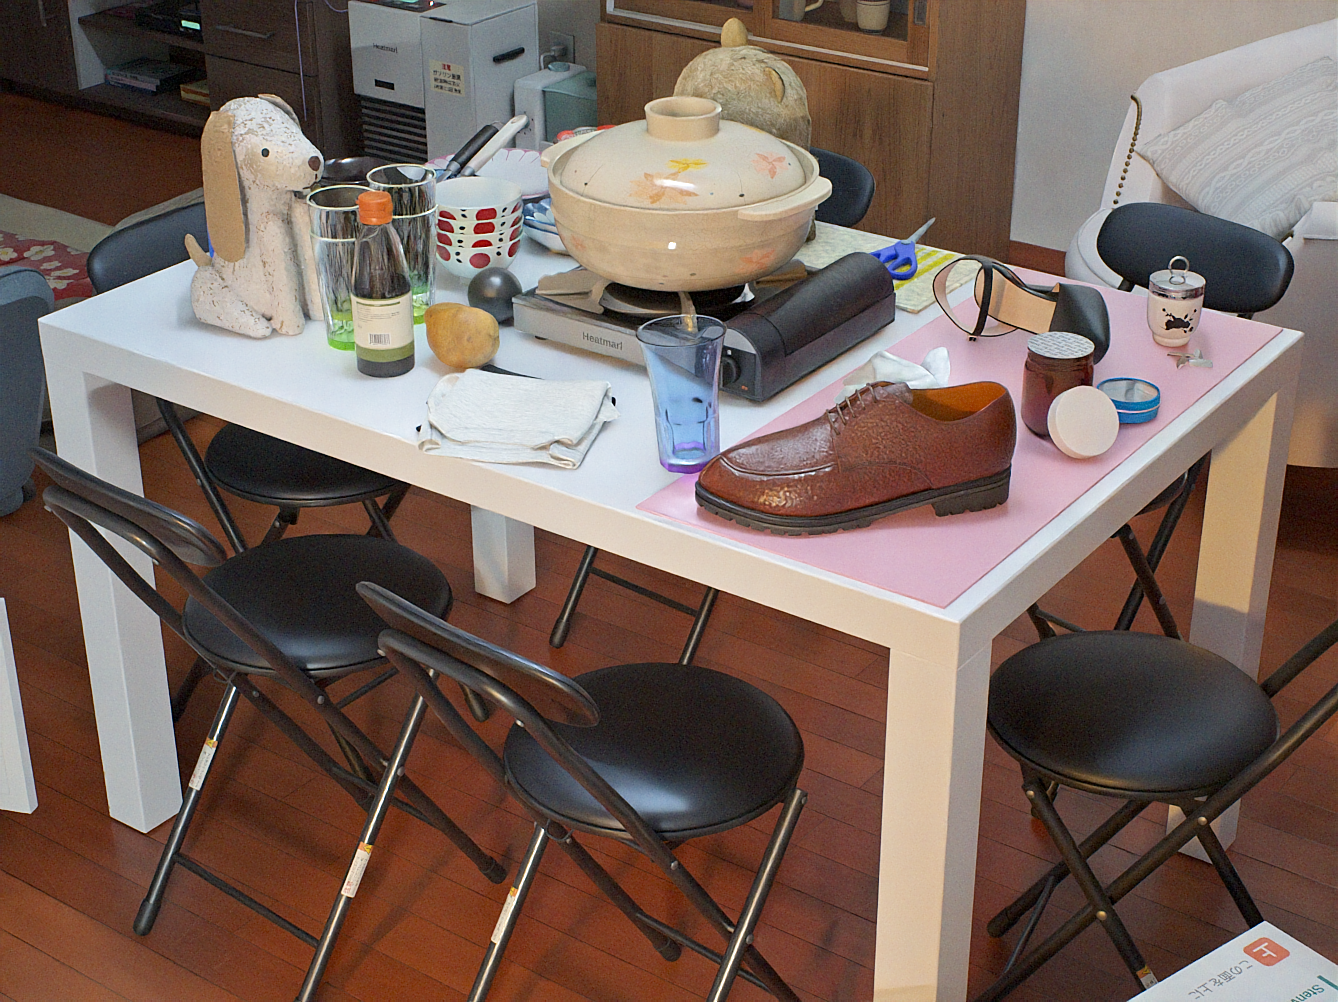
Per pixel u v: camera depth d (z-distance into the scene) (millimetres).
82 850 2781
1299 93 3655
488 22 4790
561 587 3385
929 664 1928
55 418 2579
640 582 3398
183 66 5625
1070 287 2337
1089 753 2171
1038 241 4581
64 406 2559
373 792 2703
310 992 2453
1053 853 2763
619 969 2565
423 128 4936
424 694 2070
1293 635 3242
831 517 2026
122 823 2833
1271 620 3282
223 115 2387
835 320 2369
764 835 2801
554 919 2649
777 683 3130
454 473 2202
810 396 2310
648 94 4542
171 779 2819
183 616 2463
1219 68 3793
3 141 5427
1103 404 2168
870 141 4262
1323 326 3226
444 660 1921
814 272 2509
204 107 5446
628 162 2338
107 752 2786
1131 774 2148
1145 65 4291
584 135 2525
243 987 2540
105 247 2799
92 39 5585
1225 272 2810
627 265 2332
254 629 2266
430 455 2213
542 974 2557
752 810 2120
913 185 4241
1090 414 2161
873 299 2427
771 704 2258
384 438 2245
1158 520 3574
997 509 2074
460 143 4883
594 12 5050
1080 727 2203
